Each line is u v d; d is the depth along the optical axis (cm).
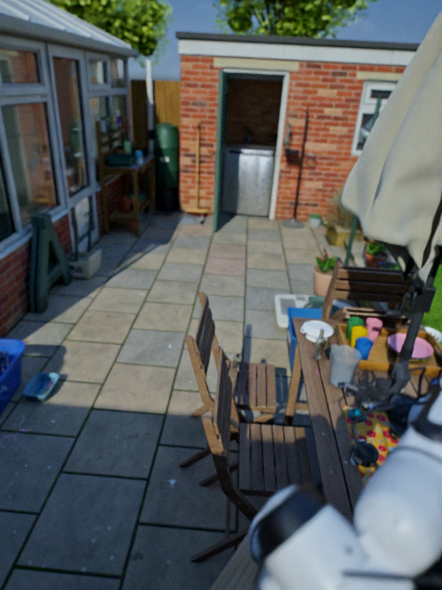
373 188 132.7
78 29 437.1
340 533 47.5
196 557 174.4
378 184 120.5
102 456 221.4
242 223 597.4
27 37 324.7
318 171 583.4
